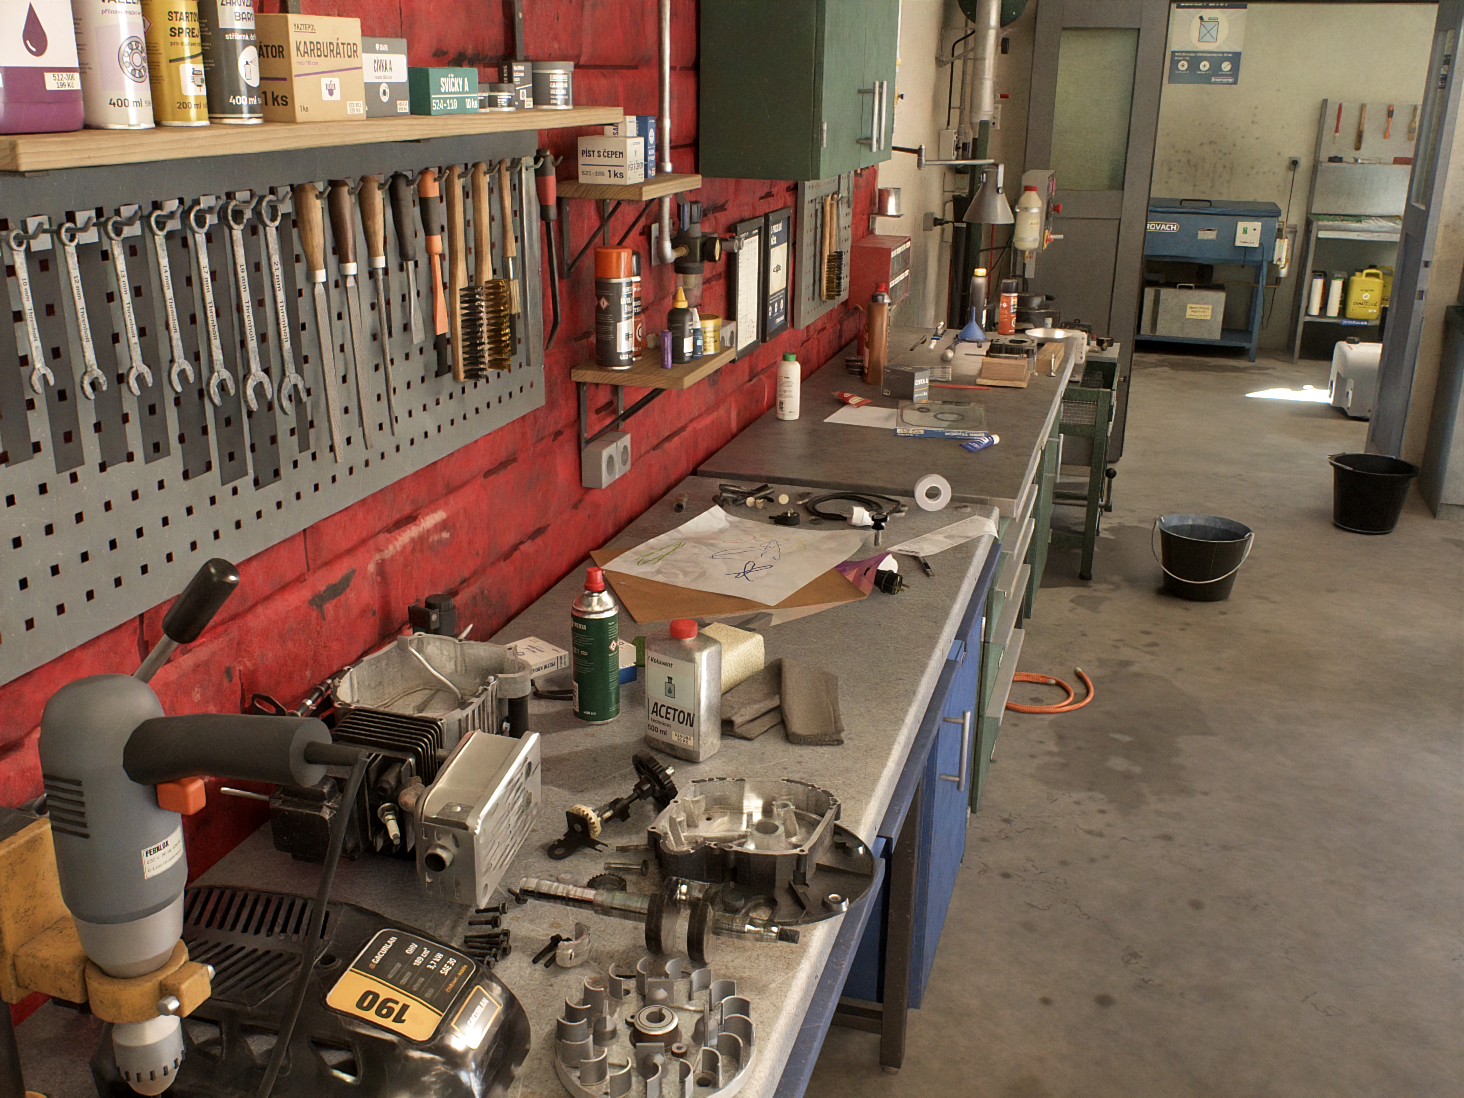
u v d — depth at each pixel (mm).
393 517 1894
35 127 1064
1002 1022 2724
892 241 4569
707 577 2424
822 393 3853
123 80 1150
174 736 823
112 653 1390
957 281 6318
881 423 3535
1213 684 4257
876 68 3304
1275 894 3167
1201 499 6121
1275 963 2920
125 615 1363
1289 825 3461
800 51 2813
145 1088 927
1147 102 6147
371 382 1751
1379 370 6224
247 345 1442
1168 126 9356
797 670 1989
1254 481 6408
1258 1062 2626
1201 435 7214
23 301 1154
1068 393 4931
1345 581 5152
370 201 1636
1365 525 5663
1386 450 5877
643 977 1310
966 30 6047
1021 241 5224
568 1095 1211
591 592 1861
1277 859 3309
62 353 1246
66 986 908
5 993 925
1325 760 3795
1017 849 3332
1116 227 6334
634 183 2253
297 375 1524
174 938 900
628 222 2608
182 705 1505
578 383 2455
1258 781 3675
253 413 1525
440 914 1465
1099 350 5499
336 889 1506
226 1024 1138
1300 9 8930
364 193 1633
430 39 1850
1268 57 9064
